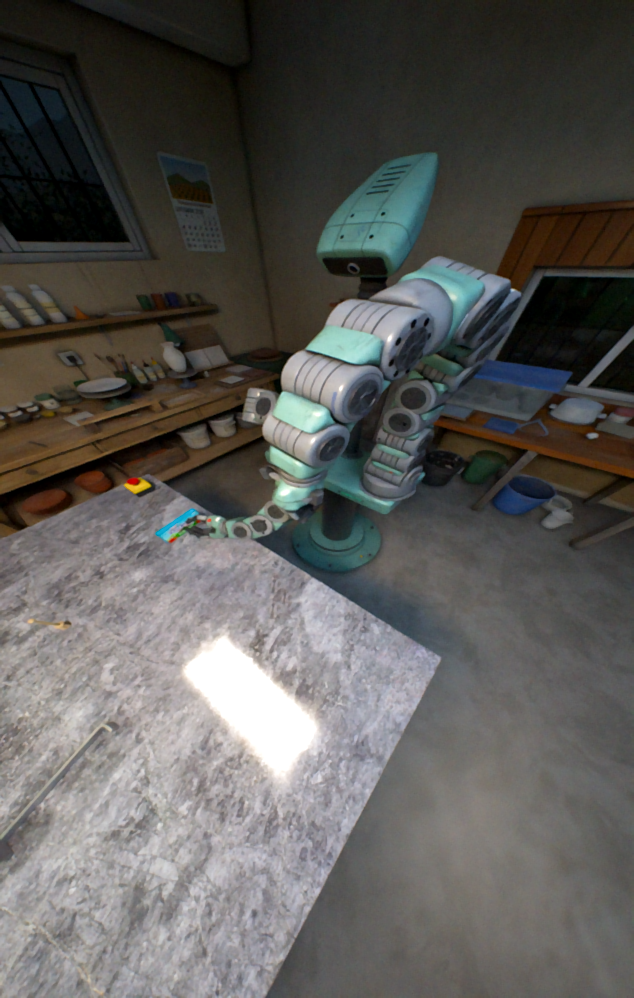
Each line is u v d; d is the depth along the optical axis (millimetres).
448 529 1699
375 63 1087
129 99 1180
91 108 1158
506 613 1302
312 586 741
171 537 847
